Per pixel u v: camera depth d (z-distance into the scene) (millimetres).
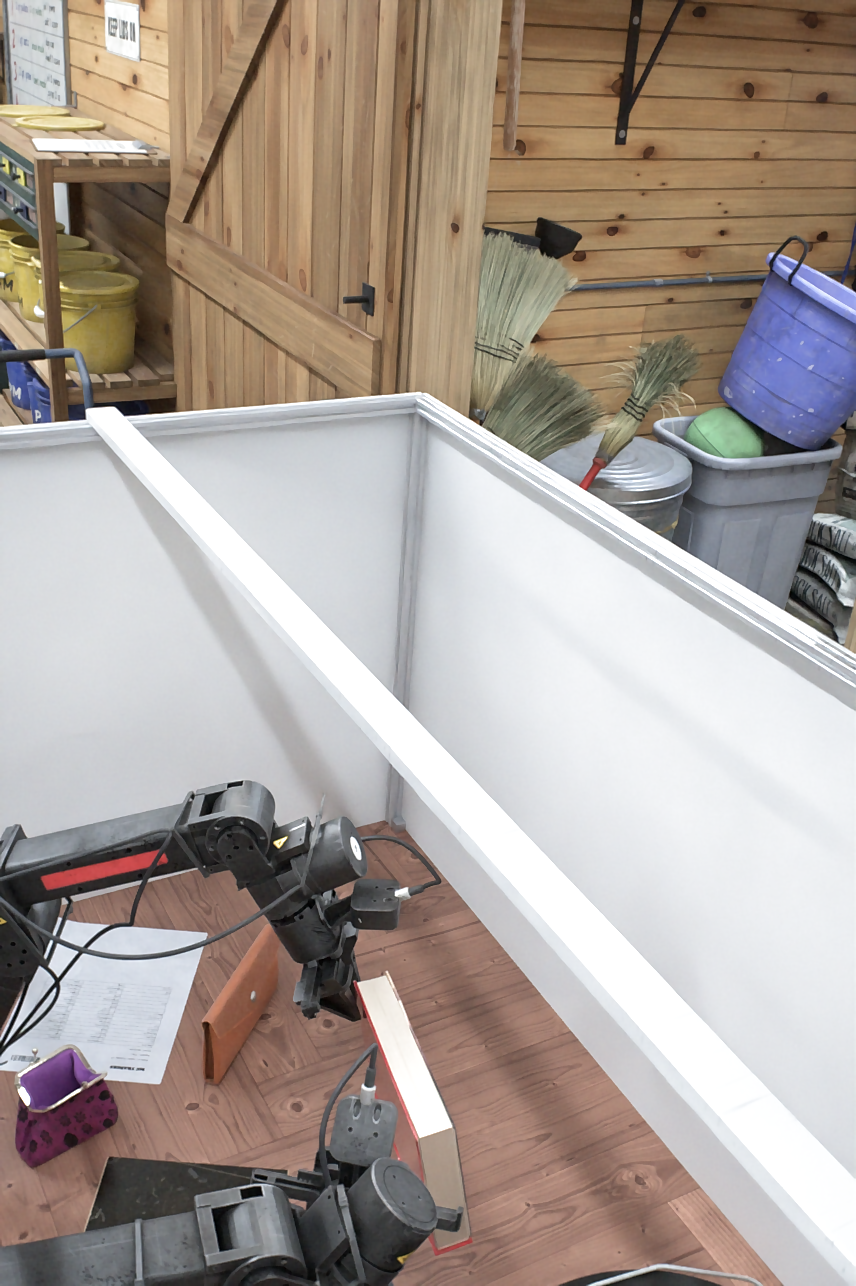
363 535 1863
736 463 3901
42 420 4105
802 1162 639
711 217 4105
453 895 1963
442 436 1780
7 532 1610
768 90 3999
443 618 1864
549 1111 1607
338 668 1050
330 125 2561
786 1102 1357
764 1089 680
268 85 2801
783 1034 1344
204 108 3170
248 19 2798
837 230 4367
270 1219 914
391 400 1769
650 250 4045
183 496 1360
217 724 1882
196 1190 1465
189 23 3172
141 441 1501
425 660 1938
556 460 3815
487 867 846
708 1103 671
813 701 1225
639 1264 1424
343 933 1345
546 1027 1733
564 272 3665
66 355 3505
